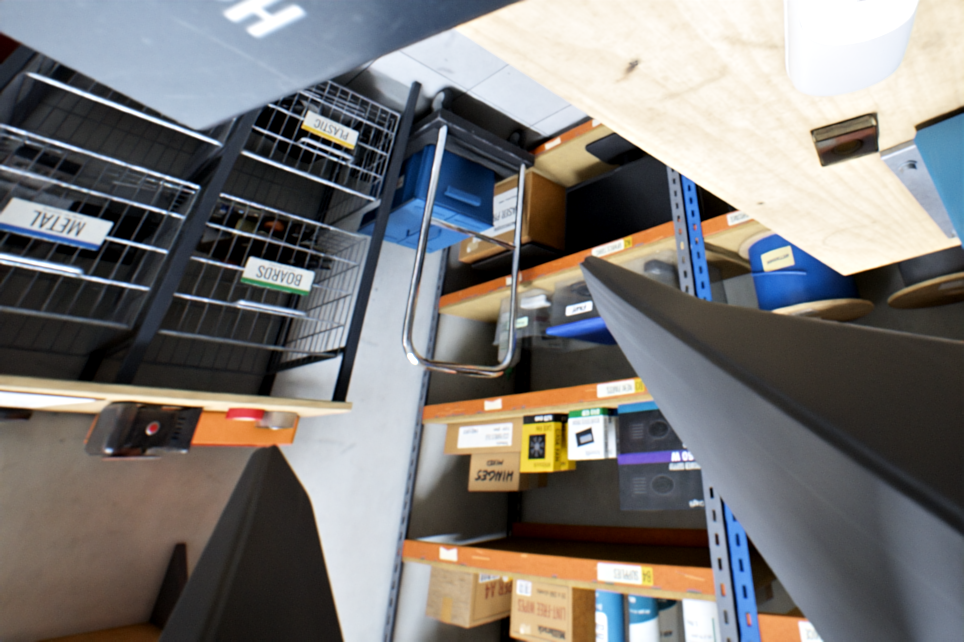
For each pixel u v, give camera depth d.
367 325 1.623
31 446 0.946
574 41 0.236
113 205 0.980
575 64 0.249
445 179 1.584
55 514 0.932
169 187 1.340
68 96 1.236
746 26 0.234
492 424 1.490
